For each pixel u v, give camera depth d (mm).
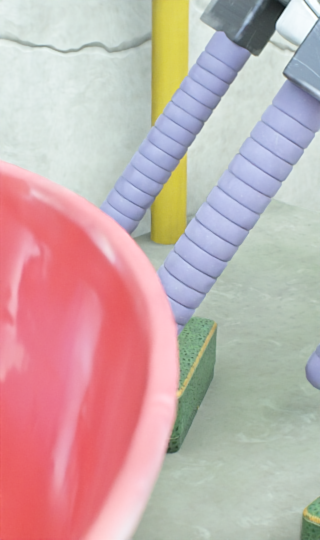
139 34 584
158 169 416
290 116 309
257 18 399
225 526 357
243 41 401
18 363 226
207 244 319
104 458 176
